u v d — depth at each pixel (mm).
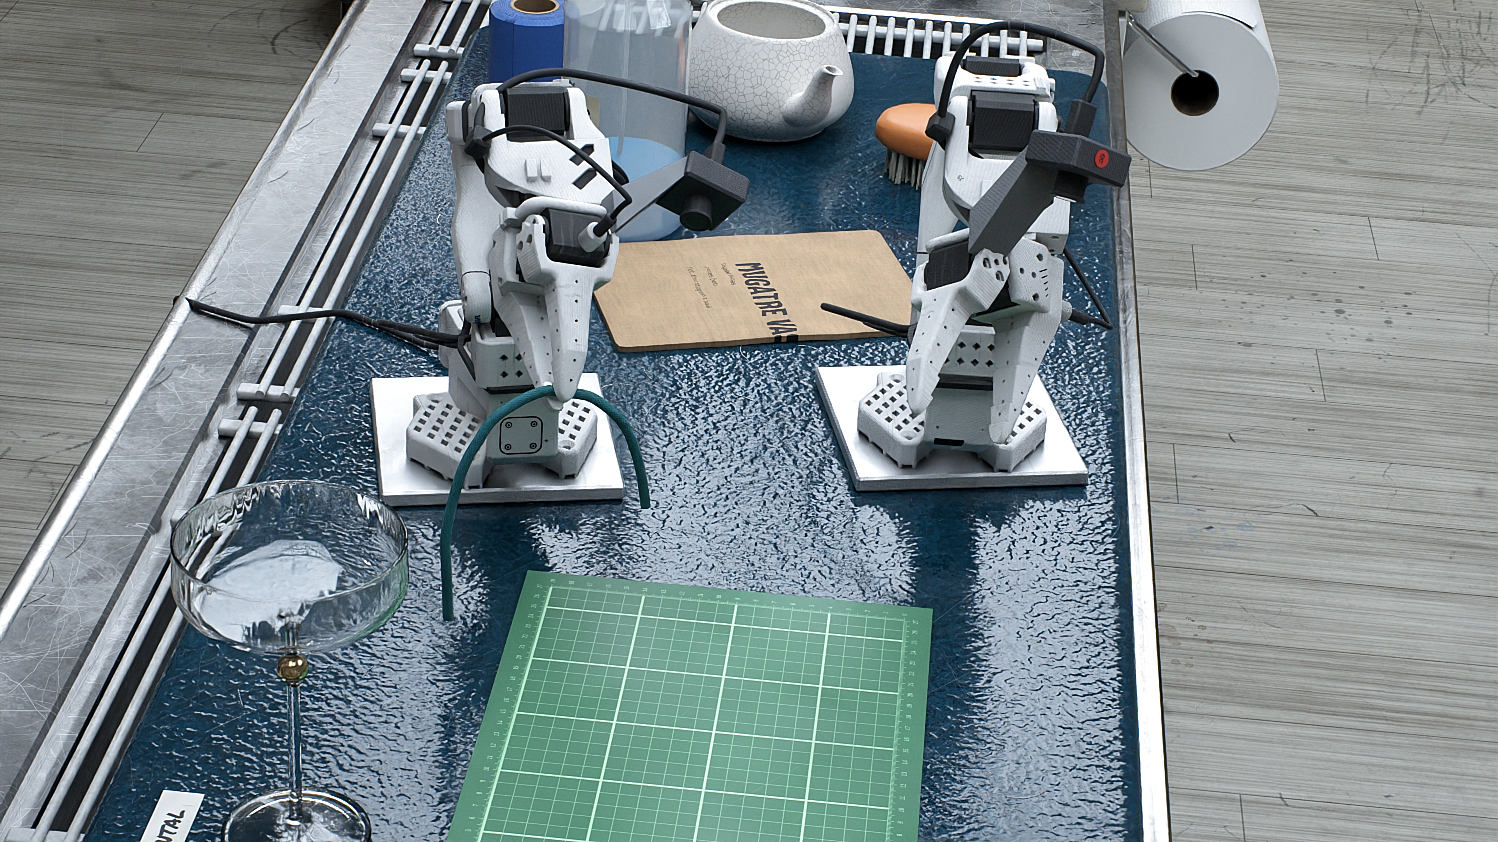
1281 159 4568
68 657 1550
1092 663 1546
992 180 1456
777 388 1797
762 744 1460
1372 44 5031
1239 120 2746
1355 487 3665
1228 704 3221
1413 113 4765
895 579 1609
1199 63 2727
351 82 2260
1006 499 1693
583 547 1620
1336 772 3119
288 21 4845
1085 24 2459
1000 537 1655
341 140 2162
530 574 1588
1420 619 3399
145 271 4006
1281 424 3800
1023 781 1449
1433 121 4740
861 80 2244
